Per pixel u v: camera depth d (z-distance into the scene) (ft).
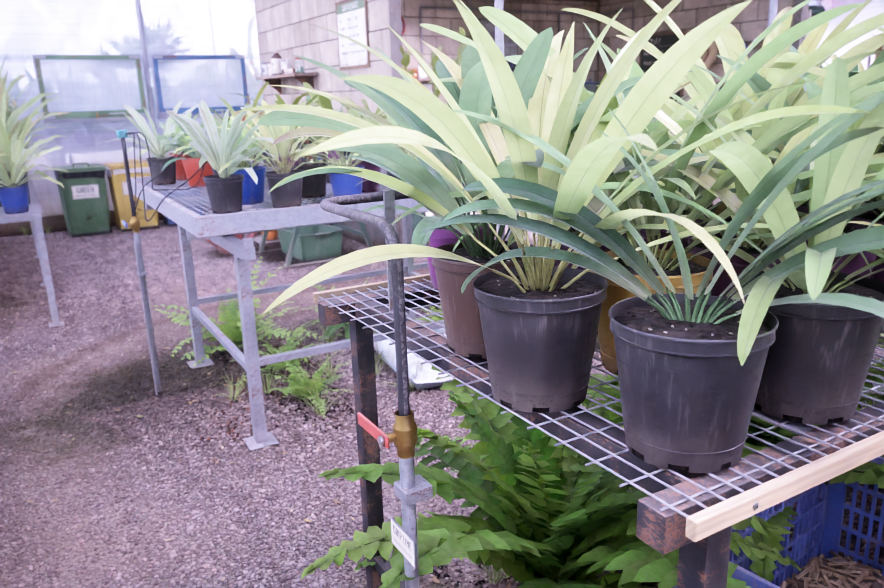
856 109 1.915
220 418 9.006
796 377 2.574
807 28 2.525
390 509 6.915
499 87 2.182
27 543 6.543
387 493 7.195
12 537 6.631
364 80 2.057
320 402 8.906
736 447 2.314
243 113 7.206
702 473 2.359
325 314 4.392
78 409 9.394
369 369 4.636
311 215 7.847
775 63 3.277
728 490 2.256
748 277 2.294
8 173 13.089
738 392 2.214
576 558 4.819
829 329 2.469
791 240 2.252
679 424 2.255
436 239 4.419
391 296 4.105
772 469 2.367
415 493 3.324
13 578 6.051
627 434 2.454
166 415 9.131
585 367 2.780
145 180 11.417
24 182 13.273
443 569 6.019
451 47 27.693
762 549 4.569
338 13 18.337
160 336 12.235
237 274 7.761
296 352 8.276
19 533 6.700
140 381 10.259
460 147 2.464
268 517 6.815
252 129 7.383
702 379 2.177
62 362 11.090
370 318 4.297
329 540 6.458
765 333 2.164
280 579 5.953
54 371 10.743
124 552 6.357
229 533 6.599
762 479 2.338
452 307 3.328
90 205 21.595
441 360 3.603
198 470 7.730
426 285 4.781
